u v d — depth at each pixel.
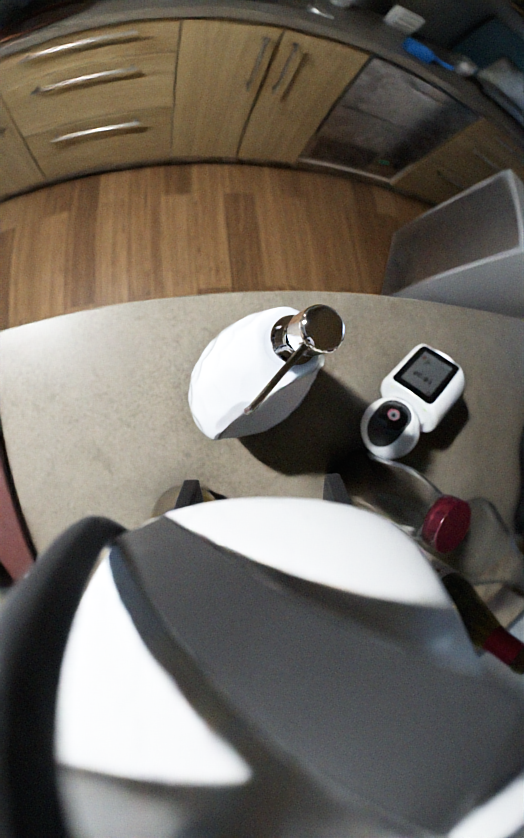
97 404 0.294
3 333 0.250
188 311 0.307
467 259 0.821
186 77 0.469
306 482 0.369
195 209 1.098
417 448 0.413
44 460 0.283
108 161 0.824
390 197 1.337
